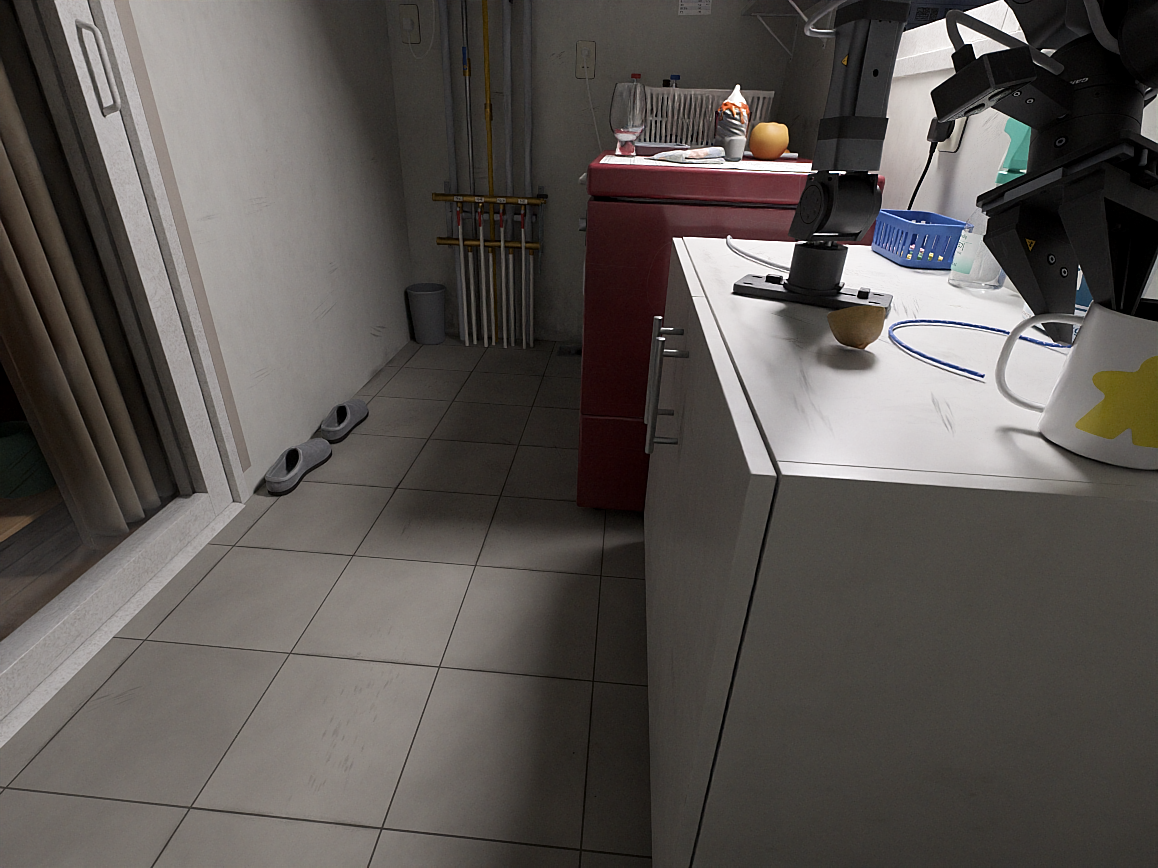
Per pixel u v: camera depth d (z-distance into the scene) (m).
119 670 1.125
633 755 1.009
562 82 2.363
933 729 0.483
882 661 0.453
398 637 1.218
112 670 1.125
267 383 1.686
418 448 1.907
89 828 0.879
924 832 0.548
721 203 1.250
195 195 1.356
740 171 1.181
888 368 0.562
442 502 1.646
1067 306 0.438
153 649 1.171
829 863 0.583
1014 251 0.434
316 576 1.369
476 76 2.378
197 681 1.109
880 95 0.645
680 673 0.645
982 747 0.488
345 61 2.008
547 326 2.840
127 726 1.025
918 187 1.104
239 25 1.465
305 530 1.517
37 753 0.977
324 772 0.965
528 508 1.635
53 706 1.054
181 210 1.311
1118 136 0.371
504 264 2.579
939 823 0.540
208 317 1.420
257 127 1.562
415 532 1.525
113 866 0.837
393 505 1.626
